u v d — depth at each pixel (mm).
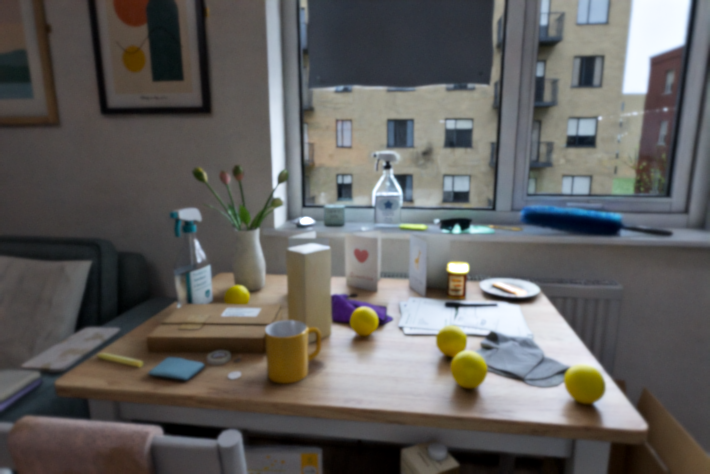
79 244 1529
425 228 1598
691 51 1531
